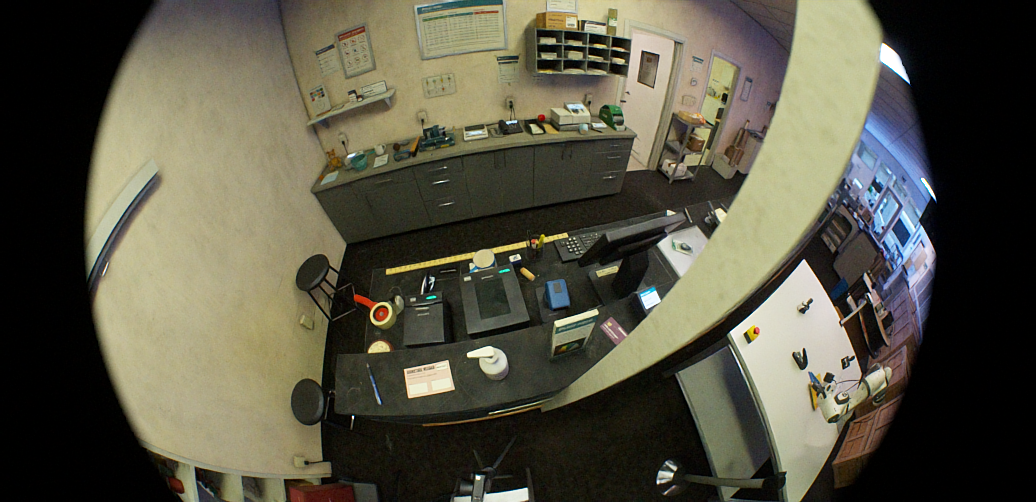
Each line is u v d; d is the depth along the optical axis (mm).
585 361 601
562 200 2670
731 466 605
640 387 1382
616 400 1346
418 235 2555
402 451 1116
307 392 861
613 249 754
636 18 1677
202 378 328
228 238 771
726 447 727
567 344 557
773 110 2716
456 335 855
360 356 611
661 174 3263
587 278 1007
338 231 2217
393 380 568
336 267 2067
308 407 800
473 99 2137
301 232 1578
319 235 1854
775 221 74
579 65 1916
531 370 596
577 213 2691
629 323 667
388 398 528
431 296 822
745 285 98
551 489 947
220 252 693
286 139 1386
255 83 880
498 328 711
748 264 96
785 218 68
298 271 1348
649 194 2912
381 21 1357
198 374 312
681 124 2783
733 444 719
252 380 675
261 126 1051
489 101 2189
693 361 1097
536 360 615
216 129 611
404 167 1951
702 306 137
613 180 2618
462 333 860
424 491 917
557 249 1107
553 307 742
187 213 450
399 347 813
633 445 1088
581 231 1200
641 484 860
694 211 1278
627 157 2414
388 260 2322
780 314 787
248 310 841
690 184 3090
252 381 671
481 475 509
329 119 1823
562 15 1469
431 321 755
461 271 1062
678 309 164
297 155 1561
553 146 2150
